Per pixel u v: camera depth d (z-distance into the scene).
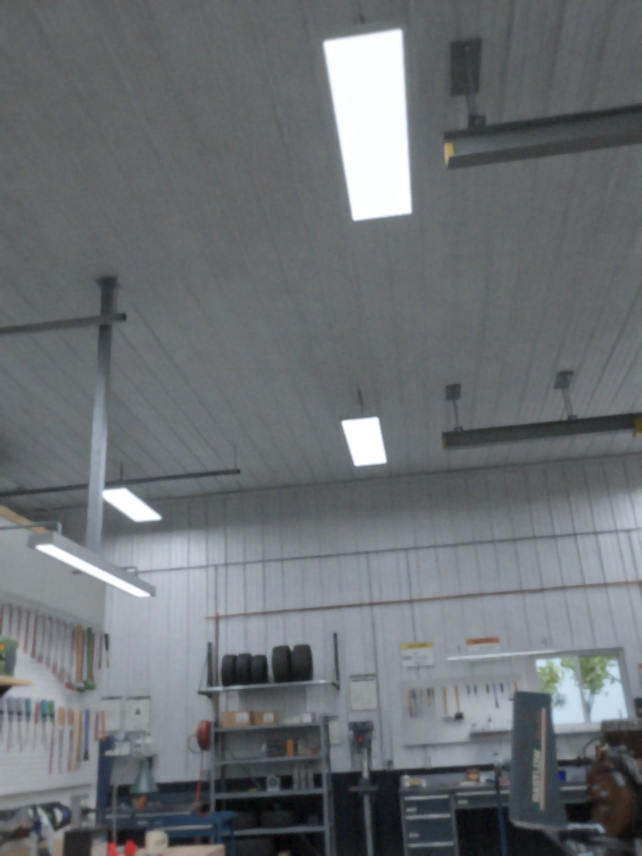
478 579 8.924
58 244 4.889
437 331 6.201
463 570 8.984
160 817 6.775
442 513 9.262
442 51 3.684
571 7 3.500
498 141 3.567
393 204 4.056
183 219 4.730
